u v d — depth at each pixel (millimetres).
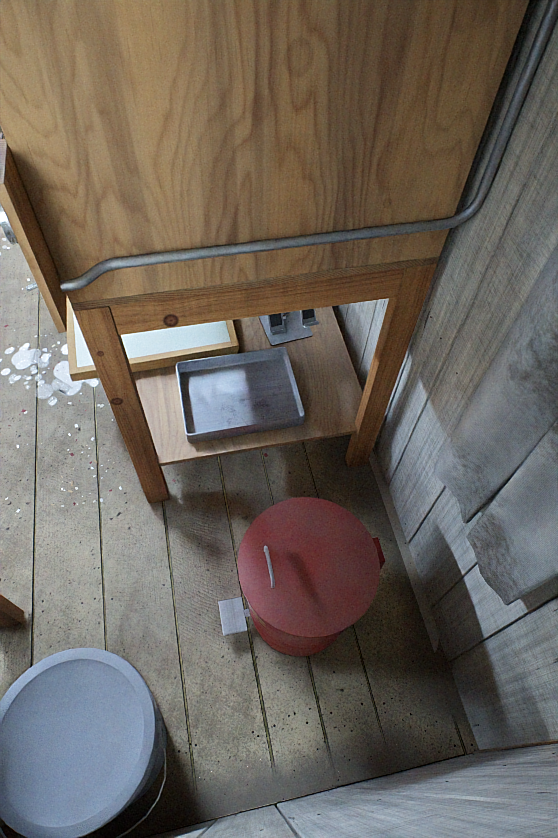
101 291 988
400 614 1559
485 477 1038
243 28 689
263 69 734
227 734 1392
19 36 648
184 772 1346
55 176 796
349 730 1403
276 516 1295
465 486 1115
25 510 1696
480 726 1357
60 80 695
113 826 1282
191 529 1679
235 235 947
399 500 1678
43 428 1855
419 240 1043
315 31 709
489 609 1212
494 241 971
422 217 999
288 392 1688
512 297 945
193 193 864
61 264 923
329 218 958
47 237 875
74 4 634
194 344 1722
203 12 667
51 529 1667
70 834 978
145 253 939
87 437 1841
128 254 934
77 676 1118
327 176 888
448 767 1088
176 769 1349
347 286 1112
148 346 1713
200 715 1413
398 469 1642
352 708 1430
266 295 1086
